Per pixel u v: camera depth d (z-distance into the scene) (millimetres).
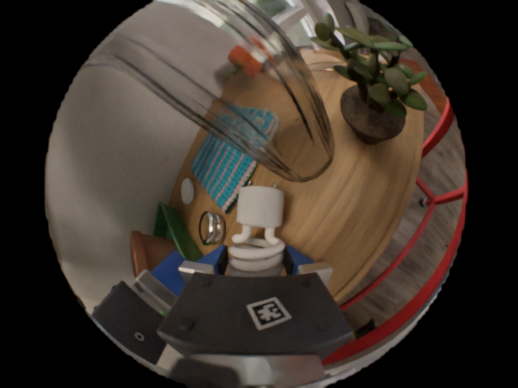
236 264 104
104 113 124
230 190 185
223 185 194
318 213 126
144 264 157
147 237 207
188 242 219
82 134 96
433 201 266
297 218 138
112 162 184
